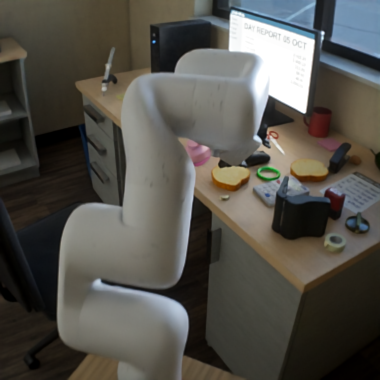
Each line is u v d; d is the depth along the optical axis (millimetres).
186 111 522
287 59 1510
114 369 780
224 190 1277
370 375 1511
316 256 1028
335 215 1140
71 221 516
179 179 490
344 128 1603
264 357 1252
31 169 2708
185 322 524
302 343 1168
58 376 1518
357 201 1228
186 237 518
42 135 3084
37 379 1498
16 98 2689
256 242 1079
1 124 2856
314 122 1568
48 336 1565
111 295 533
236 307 1324
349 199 1237
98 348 513
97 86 2054
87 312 515
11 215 2390
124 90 1999
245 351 1353
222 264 1327
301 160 1392
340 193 1124
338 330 1284
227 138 530
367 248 1050
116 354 509
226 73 602
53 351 1617
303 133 1619
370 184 1310
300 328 1105
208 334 1582
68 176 2761
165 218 489
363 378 1502
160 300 532
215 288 1418
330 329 1238
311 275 972
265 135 1083
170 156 485
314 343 1222
